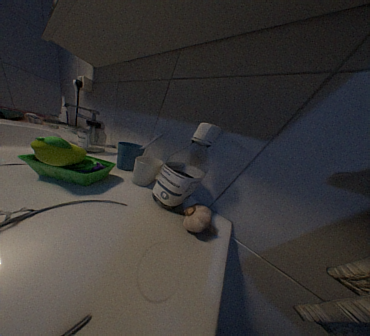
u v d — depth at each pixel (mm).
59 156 138
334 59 120
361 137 117
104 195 175
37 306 67
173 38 205
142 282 91
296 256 163
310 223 149
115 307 75
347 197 128
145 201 190
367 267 95
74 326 63
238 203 201
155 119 298
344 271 104
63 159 143
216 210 230
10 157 341
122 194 190
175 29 186
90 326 66
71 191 162
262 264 192
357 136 118
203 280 105
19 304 66
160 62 261
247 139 178
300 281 165
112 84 407
